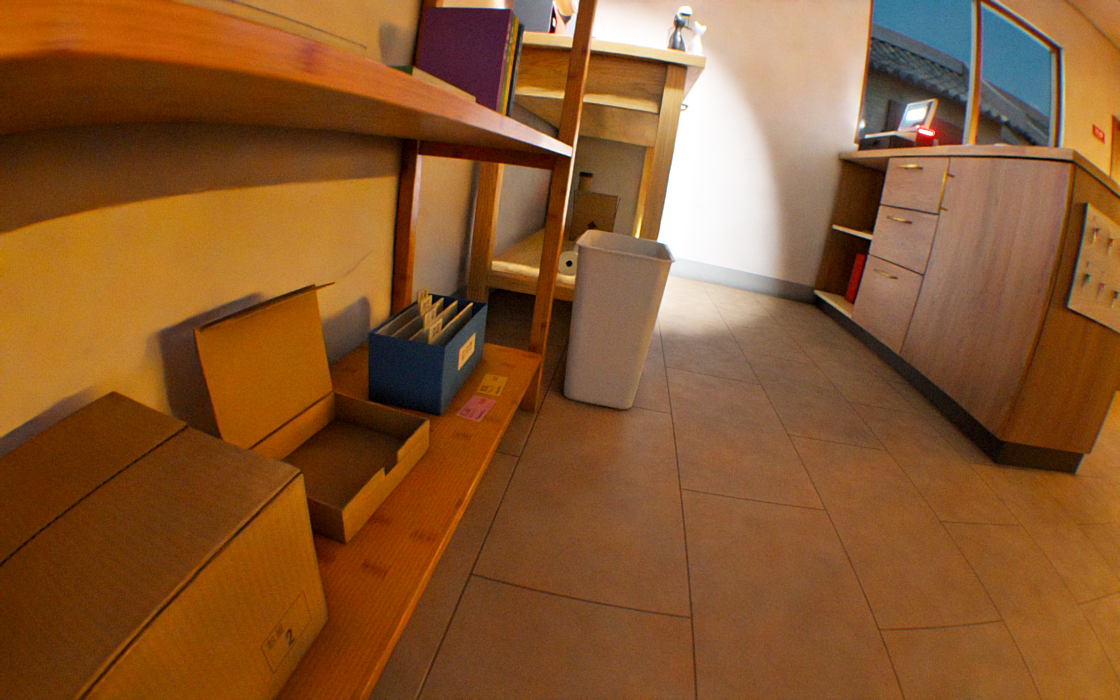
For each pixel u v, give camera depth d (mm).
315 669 300
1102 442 1219
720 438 1038
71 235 290
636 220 2639
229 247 513
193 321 474
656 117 1321
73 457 229
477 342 861
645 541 702
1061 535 682
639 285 995
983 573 615
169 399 450
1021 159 949
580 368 1087
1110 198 703
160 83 120
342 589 383
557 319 1681
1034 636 438
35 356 266
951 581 608
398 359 682
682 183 2615
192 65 98
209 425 523
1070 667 334
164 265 416
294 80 142
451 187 1222
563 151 758
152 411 305
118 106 171
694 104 2461
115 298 357
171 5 82
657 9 2316
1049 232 843
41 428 275
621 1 2333
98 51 66
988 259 1127
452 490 549
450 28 691
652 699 444
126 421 284
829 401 1319
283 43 130
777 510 803
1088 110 1766
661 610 573
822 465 967
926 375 1409
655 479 864
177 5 83
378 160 828
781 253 2634
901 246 1688
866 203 2414
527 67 1247
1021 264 967
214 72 111
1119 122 1651
